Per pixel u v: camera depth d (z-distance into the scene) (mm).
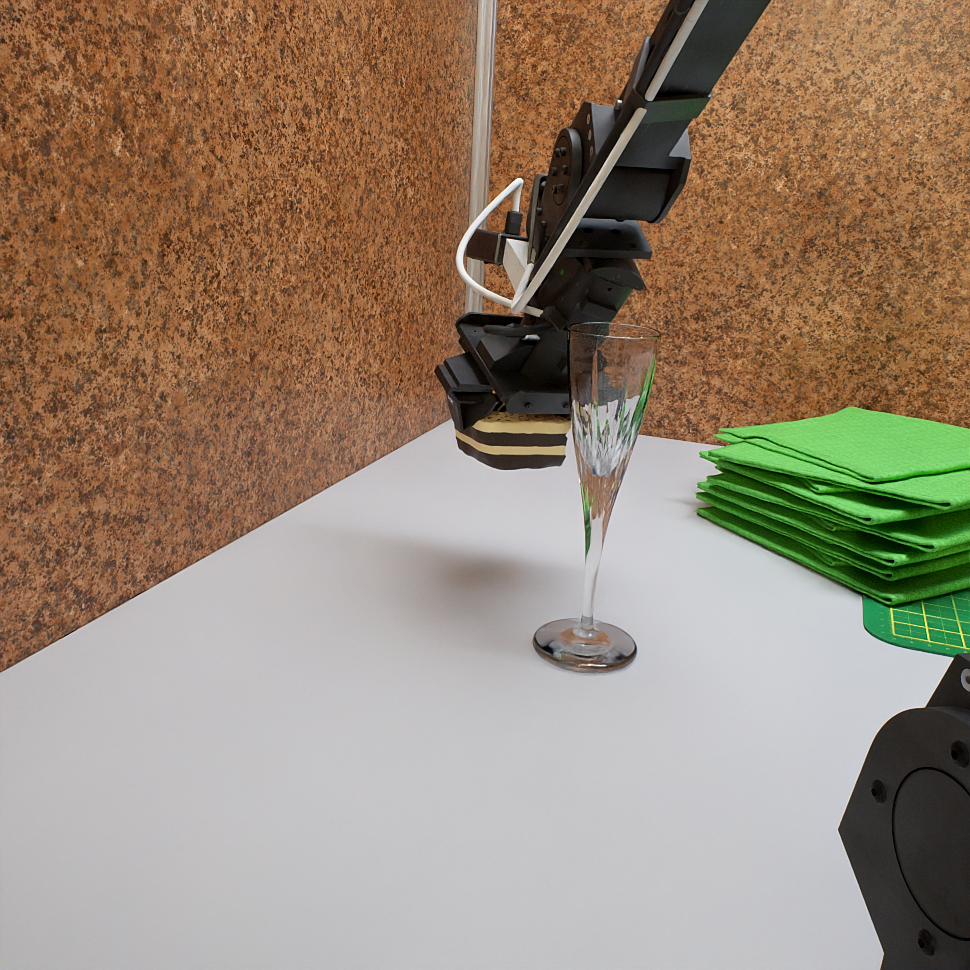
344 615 724
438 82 1112
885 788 272
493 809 512
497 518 946
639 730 593
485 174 1248
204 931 421
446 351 1268
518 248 726
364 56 940
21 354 596
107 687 609
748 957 423
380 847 479
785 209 1147
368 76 954
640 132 544
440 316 1230
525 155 1238
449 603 754
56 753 540
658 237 1208
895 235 1114
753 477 912
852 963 422
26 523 621
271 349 865
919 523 812
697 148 1162
